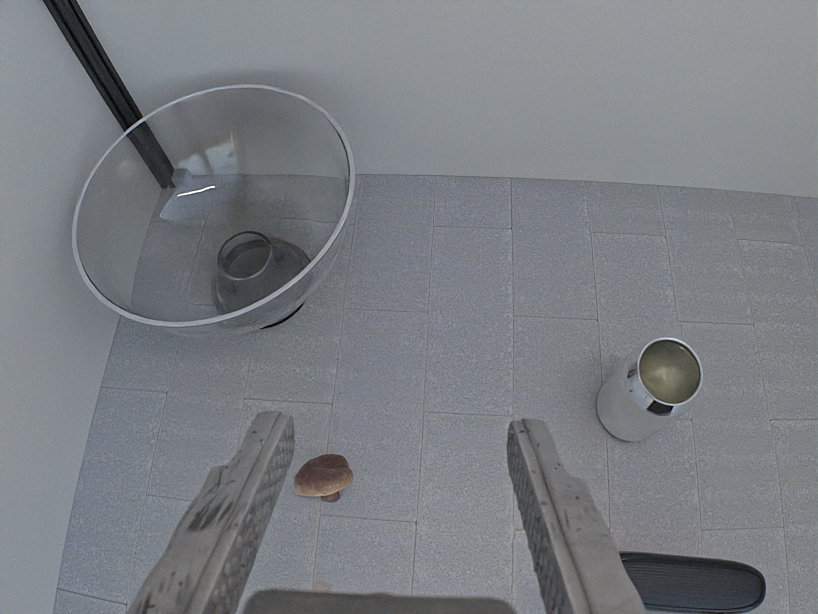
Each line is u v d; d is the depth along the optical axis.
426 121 0.579
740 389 0.524
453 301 0.586
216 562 0.108
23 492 0.442
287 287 0.409
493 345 0.563
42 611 0.452
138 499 0.515
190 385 0.564
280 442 0.159
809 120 0.509
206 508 0.124
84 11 0.460
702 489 0.486
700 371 0.420
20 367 0.443
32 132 0.440
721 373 0.533
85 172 0.524
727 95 0.499
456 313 0.580
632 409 0.442
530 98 0.537
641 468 0.500
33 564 0.448
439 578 0.471
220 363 0.572
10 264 0.427
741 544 0.461
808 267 0.577
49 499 0.478
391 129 0.593
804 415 0.507
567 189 0.639
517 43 0.478
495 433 0.524
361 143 0.617
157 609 0.093
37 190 0.455
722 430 0.508
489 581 0.467
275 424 0.166
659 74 0.490
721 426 0.510
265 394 0.555
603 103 0.532
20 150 0.427
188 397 0.558
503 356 0.557
